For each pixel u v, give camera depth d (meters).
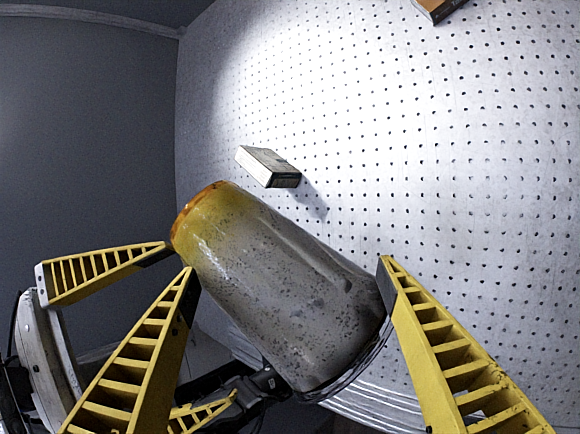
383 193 0.419
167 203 0.878
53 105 0.539
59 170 0.583
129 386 0.072
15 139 0.461
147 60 0.755
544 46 0.212
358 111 0.428
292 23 0.490
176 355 0.101
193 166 0.801
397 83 0.375
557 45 0.198
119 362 0.081
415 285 0.115
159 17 0.692
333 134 0.467
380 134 0.409
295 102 0.513
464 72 0.304
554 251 0.250
